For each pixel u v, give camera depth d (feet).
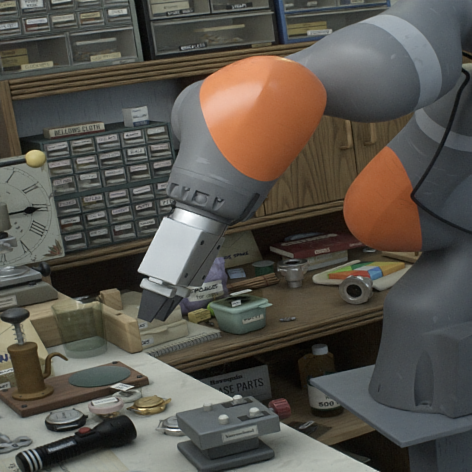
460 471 5.564
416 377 5.288
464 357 5.061
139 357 4.354
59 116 7.934
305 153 7.884
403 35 3.777
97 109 8.072
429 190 4.857
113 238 7.485
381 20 3.845
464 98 4.426
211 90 3.570
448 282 5.229
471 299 5.214
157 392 3.918
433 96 3.900
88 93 8.012
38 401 3.838
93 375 4.058
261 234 8.843
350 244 8.225
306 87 3.553
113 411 3.650
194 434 3.155
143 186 7.563
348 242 8.214
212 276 7.306
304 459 3.193
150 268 3.507
